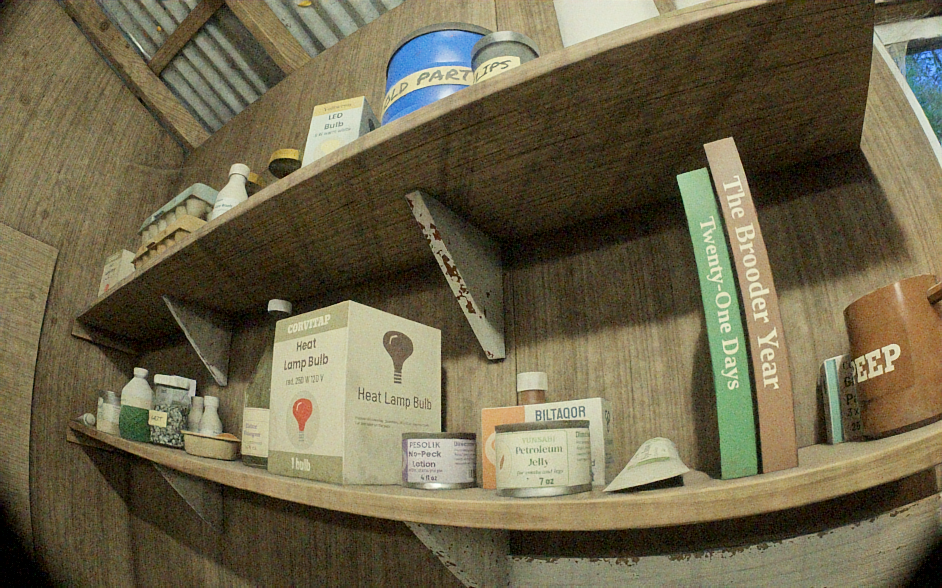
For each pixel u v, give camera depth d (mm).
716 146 295
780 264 412
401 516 291
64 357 941
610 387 468
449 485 369
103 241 1132
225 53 1284
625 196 494
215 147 1283
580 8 430
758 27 272
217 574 687
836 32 259
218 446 579
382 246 596
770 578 297
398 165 438
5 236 822
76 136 1074
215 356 824
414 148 415
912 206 339
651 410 436
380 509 301
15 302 825
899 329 206
